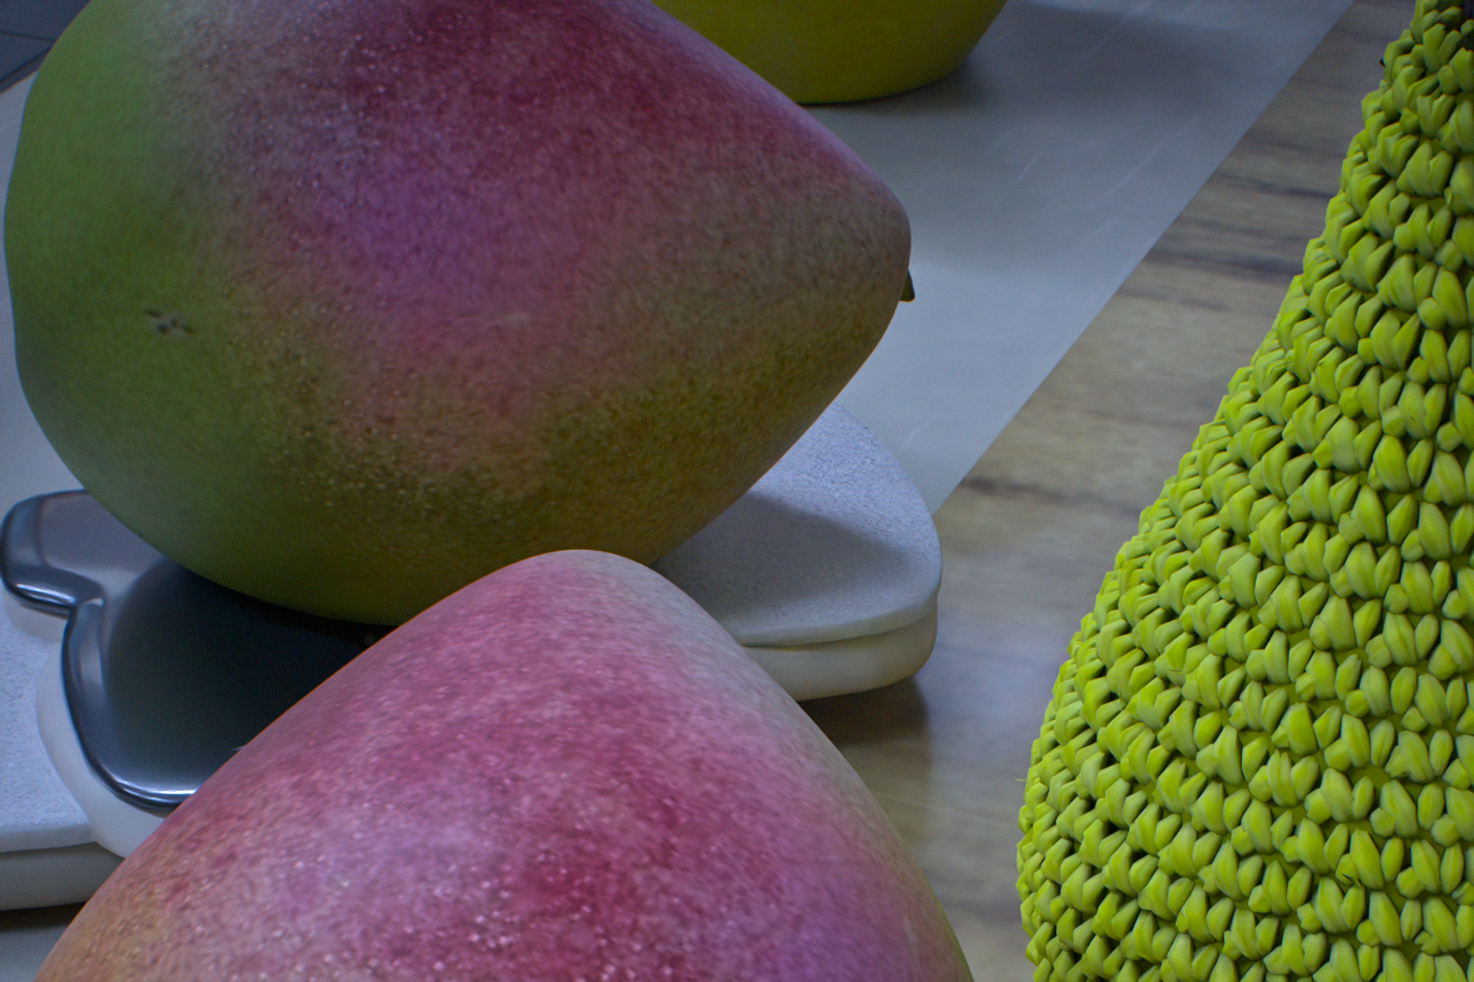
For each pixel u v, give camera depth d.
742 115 0.423
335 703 0.308
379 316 0.405
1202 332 0.545
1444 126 0.334
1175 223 0.576
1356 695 0.342
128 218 0.409
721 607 0.442
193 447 0.415
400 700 0.303
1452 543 0.339
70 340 0.416
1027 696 0.462
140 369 0.412
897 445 0.521
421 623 0.319
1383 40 0.638
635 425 0.417
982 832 0.437
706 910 0.289
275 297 0.405
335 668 0.431
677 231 0.413
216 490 0.418
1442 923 0.342
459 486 0.414
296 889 0.286
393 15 0.408
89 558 0.453
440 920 0.283
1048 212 0.585
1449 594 0.339
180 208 0.406
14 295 0.424
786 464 0.474
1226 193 0.585
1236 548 0.349
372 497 0.414
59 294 0.416
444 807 0.290
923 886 0.312
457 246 0.404
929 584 0.448
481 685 0.303
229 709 0.422
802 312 0.424
